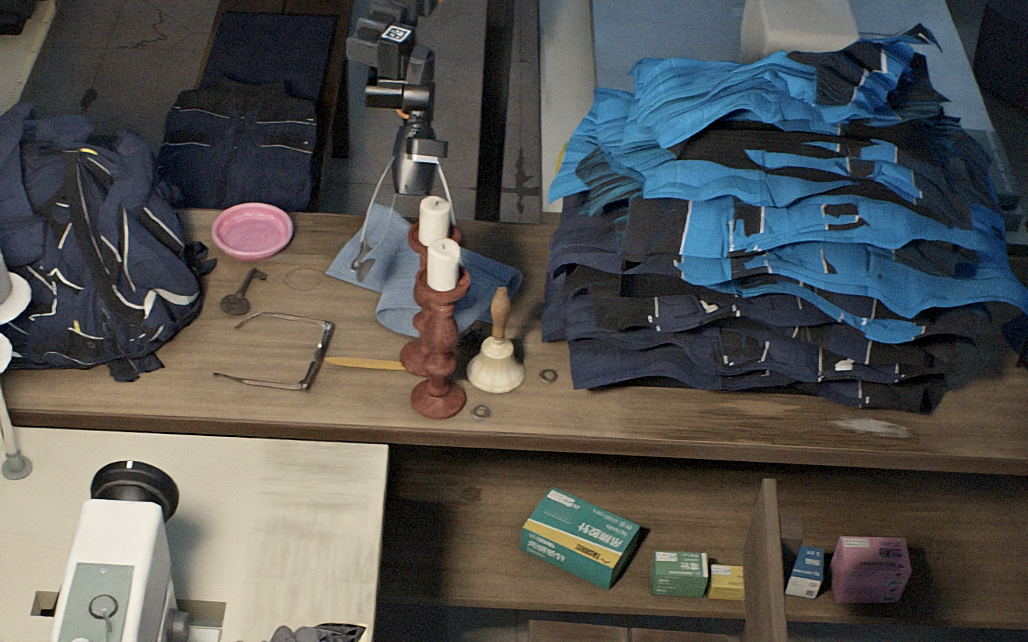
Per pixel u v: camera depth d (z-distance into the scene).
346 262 2.337
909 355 2.061
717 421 2.144
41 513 2.010
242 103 2.888
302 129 2.854
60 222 2.069
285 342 2.229
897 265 1.972
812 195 1.933
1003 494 2.658
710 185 1.905
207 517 2.012
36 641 1.875
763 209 1.927
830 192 1.931
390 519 2.594
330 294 2.299
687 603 2.491
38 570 1.948
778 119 1.852
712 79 1.925
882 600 2.491
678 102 1.896
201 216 2.415
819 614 2.479
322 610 1.917
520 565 2.536
